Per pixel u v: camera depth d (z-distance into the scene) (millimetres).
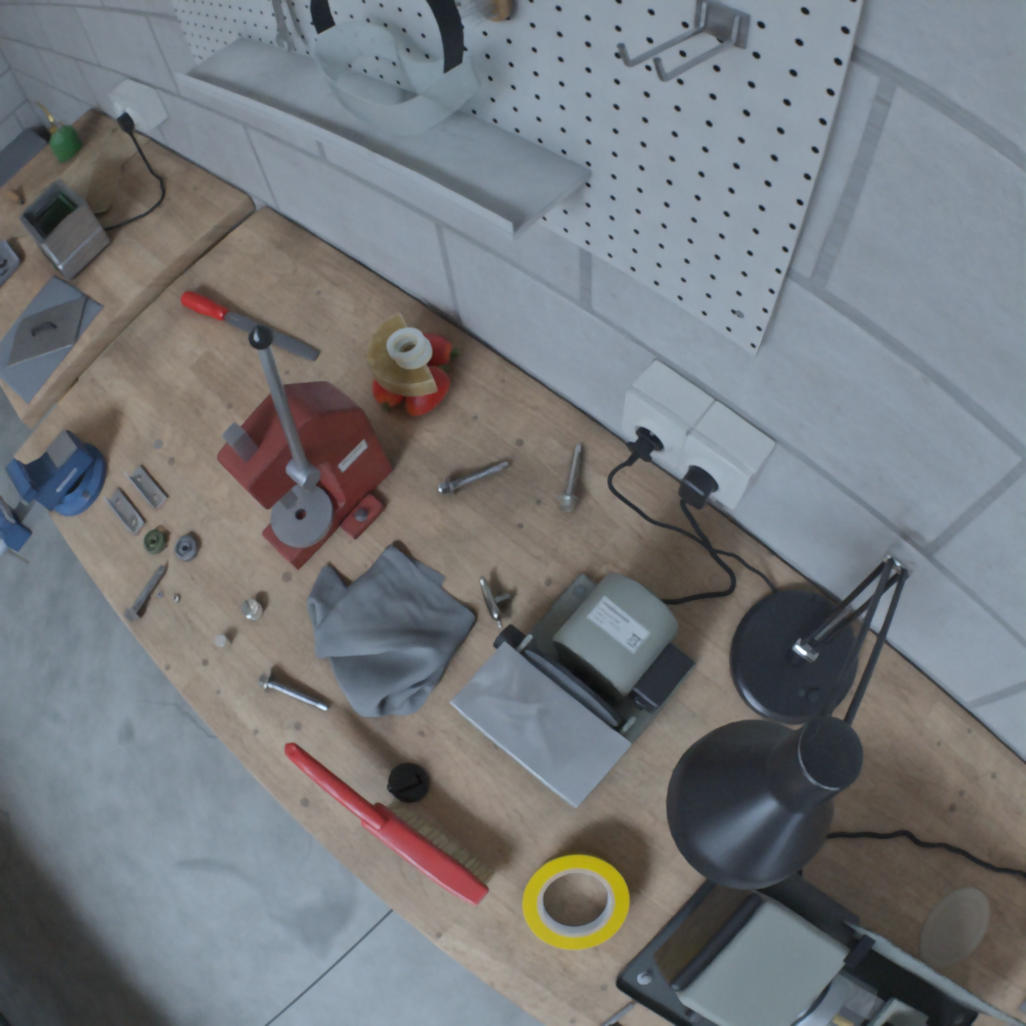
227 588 945
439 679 877
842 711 833
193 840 1647
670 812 489
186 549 970
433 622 901
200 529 980
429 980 1495
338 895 1588
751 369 668
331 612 894
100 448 1045
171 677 903
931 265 415
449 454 995
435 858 749
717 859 451
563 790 736
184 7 718
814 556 850
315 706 872
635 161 517
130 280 1178
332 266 1137
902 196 389
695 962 568
